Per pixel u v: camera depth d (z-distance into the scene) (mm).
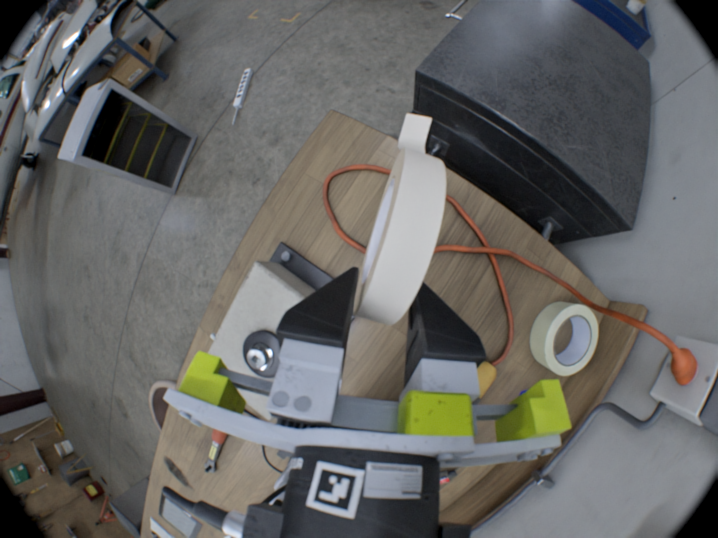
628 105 283
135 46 1204
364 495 50
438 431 65
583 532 120
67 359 1896
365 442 61
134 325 1588
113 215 1668
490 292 367
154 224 1558
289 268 405
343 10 1380
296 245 412
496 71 334
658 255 253
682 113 192
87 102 703
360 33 1354
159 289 1536
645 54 311
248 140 1443
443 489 366
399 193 99
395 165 149
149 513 508
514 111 331
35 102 1178
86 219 1776
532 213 542
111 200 1684
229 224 1445
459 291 375
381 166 395
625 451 155
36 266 2181
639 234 321
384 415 81
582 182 322
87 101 704
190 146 1479
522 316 358
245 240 427
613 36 272
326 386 84
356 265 398
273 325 328
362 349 394
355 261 398
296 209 414
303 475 59
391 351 388
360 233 398
